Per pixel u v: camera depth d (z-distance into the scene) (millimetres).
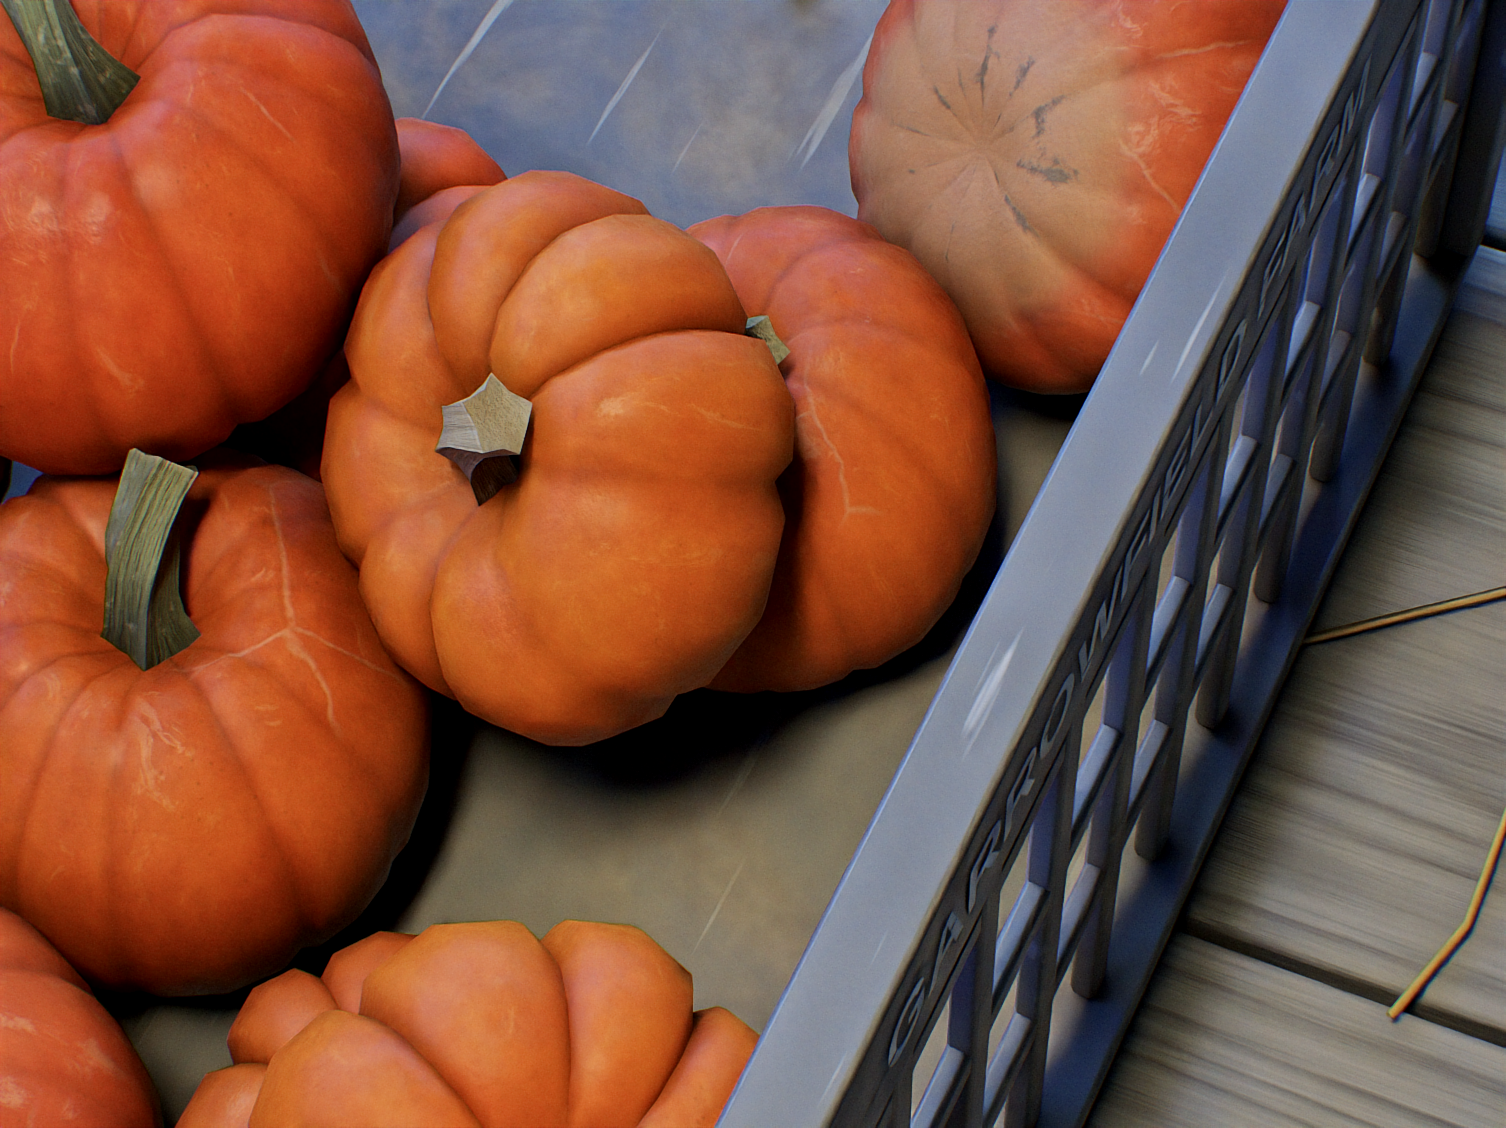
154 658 672
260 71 657
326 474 675
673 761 740
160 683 664
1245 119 537
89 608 676
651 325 644
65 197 641
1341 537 767
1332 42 545
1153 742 679
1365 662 766
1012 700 482
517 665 649
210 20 657
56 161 644
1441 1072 714
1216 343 516
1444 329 814
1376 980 726
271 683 663
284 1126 560
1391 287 766
